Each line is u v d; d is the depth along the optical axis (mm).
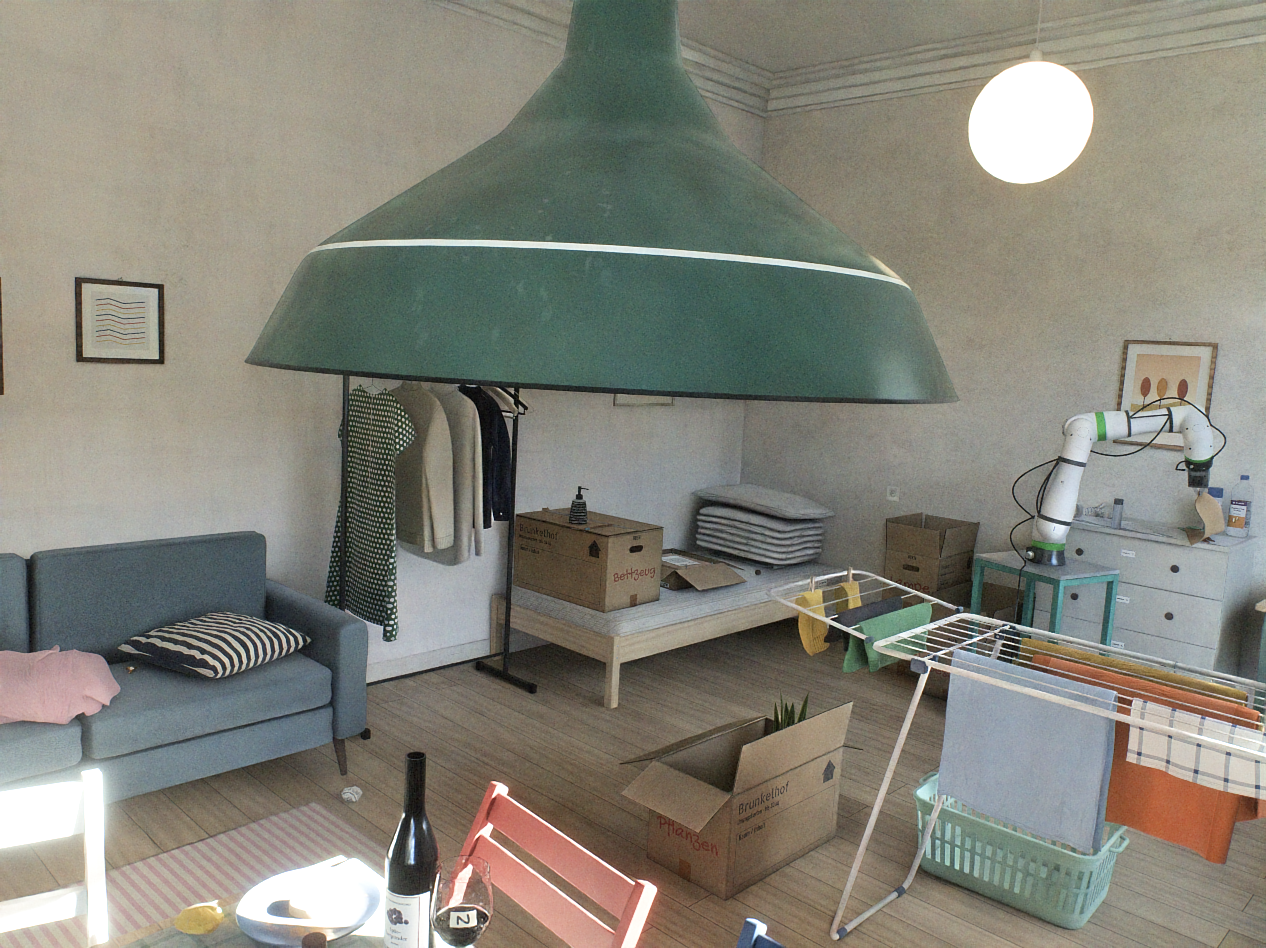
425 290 364
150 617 3497
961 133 5249
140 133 3585
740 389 348
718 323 355
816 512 5614
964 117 5233
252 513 4071
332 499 4326
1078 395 4895
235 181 3851
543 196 387
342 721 3532
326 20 4033
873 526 5742
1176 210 4547
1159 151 4584
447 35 4447
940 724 4478
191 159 3723
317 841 3140
